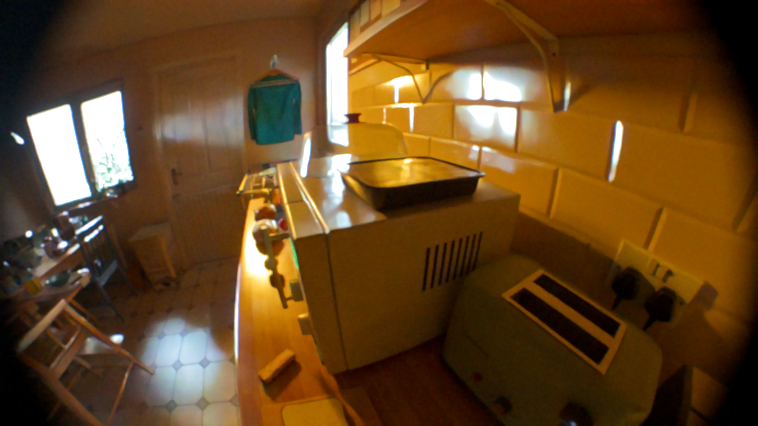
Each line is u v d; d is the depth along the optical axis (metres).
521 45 0.330
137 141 1.364
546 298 0.240
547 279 0.280
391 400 0.303
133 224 1.571
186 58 1.316
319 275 0.256
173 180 1.746
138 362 0.783
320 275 0.256
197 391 0.886
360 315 0.303
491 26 0.289
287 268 0.635
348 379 0.340
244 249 0.718
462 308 0.295
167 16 0.892
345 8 1.134
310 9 1.502
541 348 0.184
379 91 0.897
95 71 0.885
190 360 1.070
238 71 1.608
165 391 0.803
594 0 0.123
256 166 1.879
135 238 1.400
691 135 0.121
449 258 0.333
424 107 0.665
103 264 1.091
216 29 1.337
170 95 1.446
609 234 0.263
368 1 0.785
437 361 0.371
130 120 1.255
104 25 0.626
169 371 0.937
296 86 1.839
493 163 0.485
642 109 0.173
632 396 0.096
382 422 0.267
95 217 1.300
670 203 0.162
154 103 1.325
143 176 1.505
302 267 0.243
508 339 0.223
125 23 0.723
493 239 0.367
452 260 0.338
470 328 0.282
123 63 1.012
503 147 0.449
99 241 1.161
